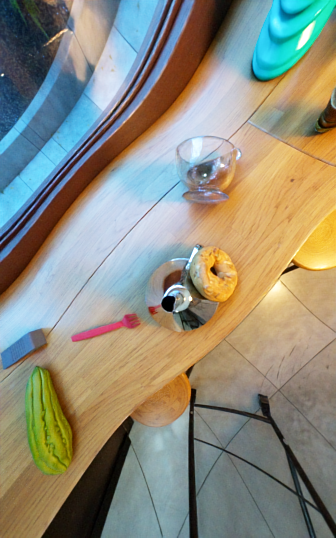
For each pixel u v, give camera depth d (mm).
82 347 317
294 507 895
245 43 327
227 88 325
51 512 292
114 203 338
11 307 365
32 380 299
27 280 365
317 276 965
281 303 995
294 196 275
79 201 358
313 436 894
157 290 250
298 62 303
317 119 275
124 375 295
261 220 283
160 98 321
